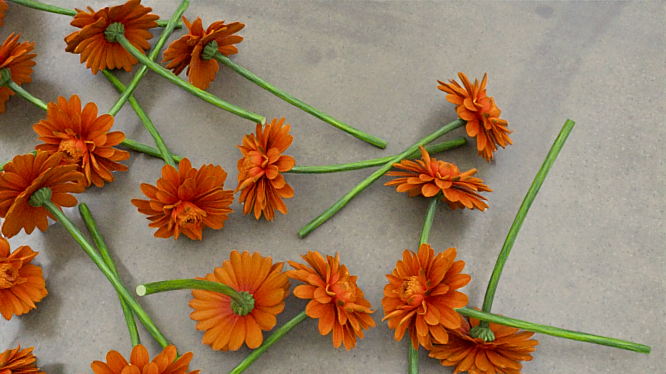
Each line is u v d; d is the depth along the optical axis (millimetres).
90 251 504
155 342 517
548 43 601
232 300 499
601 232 541
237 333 490
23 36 611
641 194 551
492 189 555
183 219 506
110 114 553
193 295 501
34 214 527
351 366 508
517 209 548
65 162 540
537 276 530
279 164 513
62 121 516
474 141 569
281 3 619
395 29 608
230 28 566
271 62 598
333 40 605
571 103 580
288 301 526
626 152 564
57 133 514
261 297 500
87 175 527
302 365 509
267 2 620
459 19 610
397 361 509
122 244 543
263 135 523
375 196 554
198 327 497
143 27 589
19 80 585
